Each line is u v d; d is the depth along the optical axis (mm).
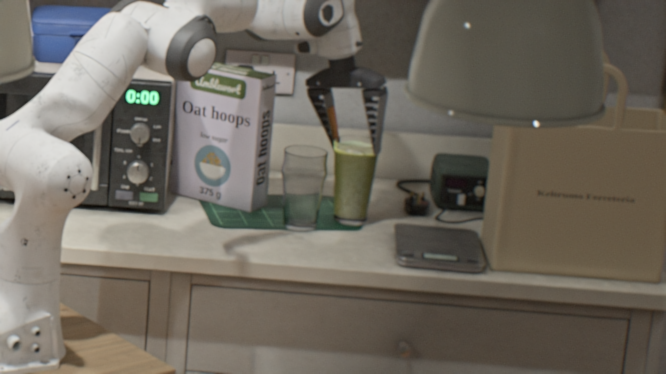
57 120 3085
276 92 3915
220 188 3675
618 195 3312
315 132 3912
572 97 1444
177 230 3525
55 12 3695
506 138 3314
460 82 1453
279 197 3748
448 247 3434
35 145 3017
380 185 3869
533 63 1432
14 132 3072
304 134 3916
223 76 3624
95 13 3702
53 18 3639
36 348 3079
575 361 3387
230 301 3438
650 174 3296
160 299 3454
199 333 3461
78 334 3245
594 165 3304
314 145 3919
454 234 3510
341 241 3502
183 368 3482
